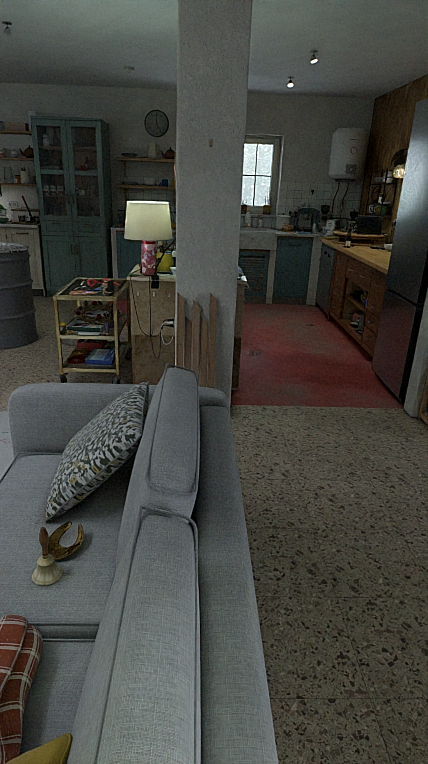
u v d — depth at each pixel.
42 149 5.716
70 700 1.034
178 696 0.646
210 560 1.085
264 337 5.032
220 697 0.798
